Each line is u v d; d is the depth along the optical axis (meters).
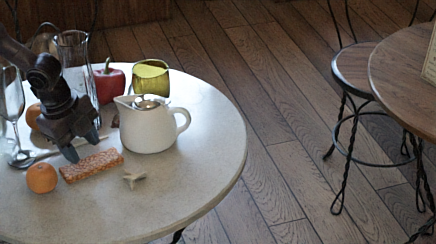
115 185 1.332
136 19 3.488
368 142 2.679
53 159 1.401
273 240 2.269
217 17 3.547
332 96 2.942
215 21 3.512
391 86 1.590
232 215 2.371
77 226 1.242
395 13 3.557
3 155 1.414
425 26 1.826
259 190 2.472
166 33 3.422
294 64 3.158
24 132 1.478
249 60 3.195
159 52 3.273
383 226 2.303
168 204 1.286
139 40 3.373
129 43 3.352
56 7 3.331
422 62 1.674
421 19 3.502
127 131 1.389
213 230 2.315
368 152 2.629
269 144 2.685
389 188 2.458
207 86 1.606
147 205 1.285
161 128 1.383
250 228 2.318
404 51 1.719
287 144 2.683
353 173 2.532
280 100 2.926
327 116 2.825
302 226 2.318
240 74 3.099
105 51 3.296
